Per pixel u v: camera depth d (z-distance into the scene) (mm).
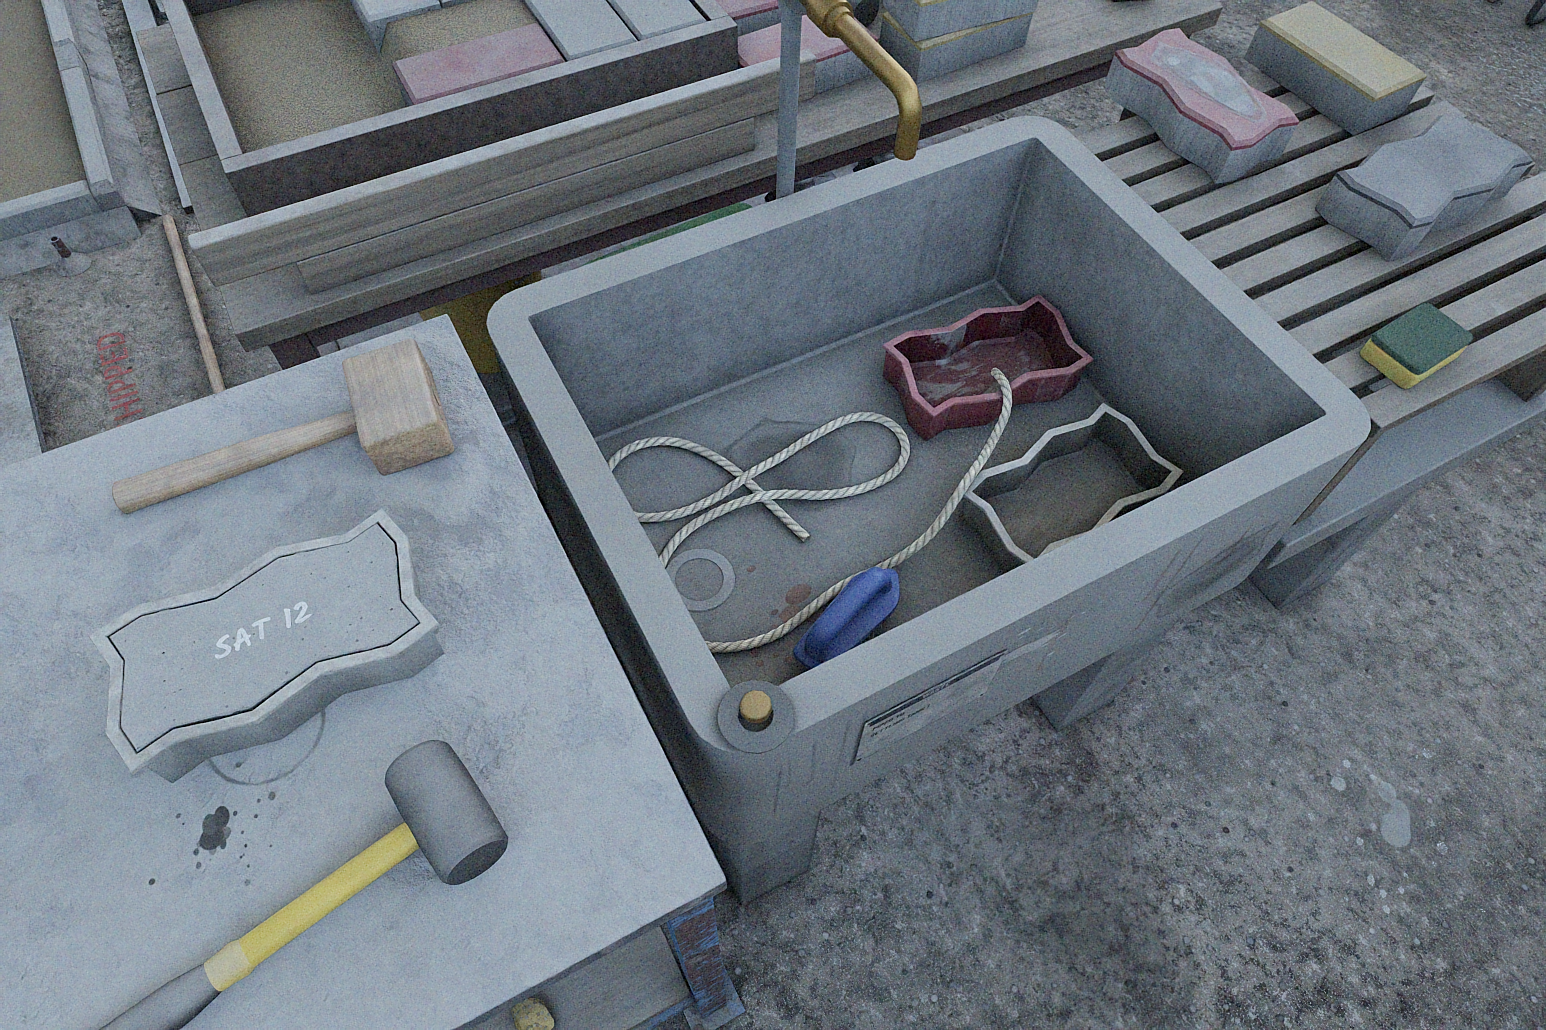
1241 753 1667
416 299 1259
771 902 1526
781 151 1158
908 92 887
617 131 1216
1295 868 1567
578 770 818
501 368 1106
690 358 1282
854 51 930
